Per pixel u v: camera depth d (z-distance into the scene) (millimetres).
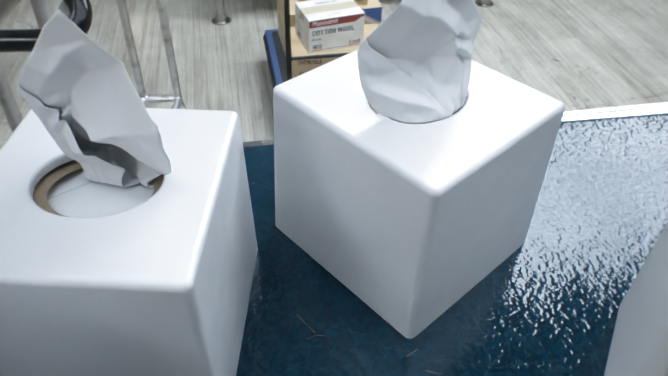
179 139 346
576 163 545
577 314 416
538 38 2750
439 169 327
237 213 371
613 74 2508
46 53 279
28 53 2605
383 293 396
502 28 2824
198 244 283
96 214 319
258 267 446
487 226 389
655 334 287
